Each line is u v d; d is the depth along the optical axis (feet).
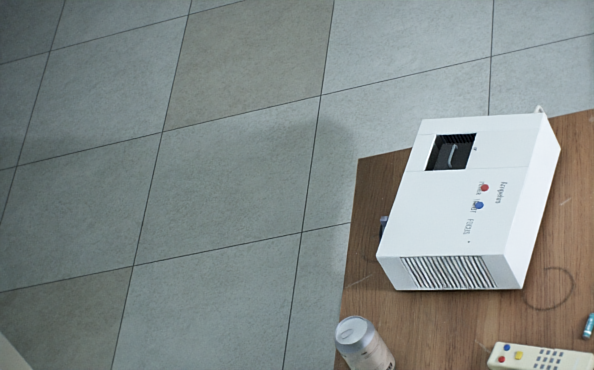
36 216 13.313
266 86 13.217
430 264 9.078
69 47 14.618
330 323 11.361
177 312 12.000
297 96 12.993
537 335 8.803
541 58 12.201
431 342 9.056
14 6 15.393
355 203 9.961
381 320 9.297
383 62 12.854
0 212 13.528
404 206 9.299
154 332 11.962
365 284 9.516
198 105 13.398
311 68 13.142
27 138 14.017
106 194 13.144
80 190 13.302
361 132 12.449
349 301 9.481
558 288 8.948
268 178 12.526
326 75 13.018
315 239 11.926
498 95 12.131
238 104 13.210
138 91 13.823
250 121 13.022
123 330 12.099
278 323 11.548
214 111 13.271
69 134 13.822
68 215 13.164
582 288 8.884
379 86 12.696
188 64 13.790
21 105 14.351
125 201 13.000
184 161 13.027
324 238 11.898
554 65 12.102
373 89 12.701
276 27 13.646
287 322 11.521
